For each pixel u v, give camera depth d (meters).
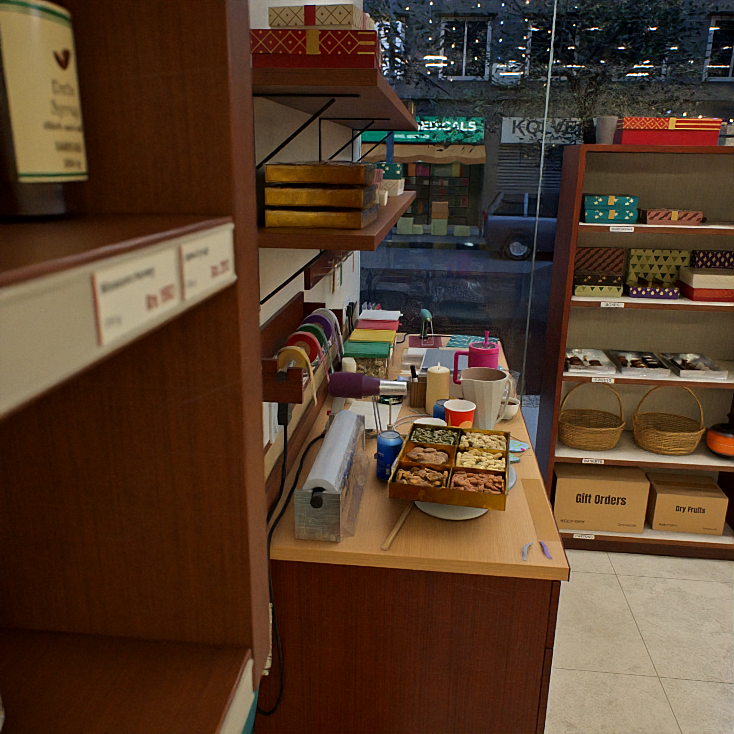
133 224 0.329
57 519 0.465
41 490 0.459
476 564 1.399
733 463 2.895
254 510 0.462
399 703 1.523
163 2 0.362
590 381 2.821
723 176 2.872
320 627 1.485
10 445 0.451
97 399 0.435
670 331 3.084
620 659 2.409
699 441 3.118
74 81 0.340
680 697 2.243
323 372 2.372
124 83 0.376
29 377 0.199
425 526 1.526
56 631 0.491
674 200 2.919
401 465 1.574
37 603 0.487
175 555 0.463
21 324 0.194
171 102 0.376
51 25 0.316
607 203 2.686
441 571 1.413
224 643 0.481
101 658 0.466
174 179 0.388
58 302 0.213
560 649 2.453
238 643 0.479
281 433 1.753
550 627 1.428
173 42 0.367
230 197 0.388
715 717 2.164
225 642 0.480
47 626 0.493
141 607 0.479
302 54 1.203
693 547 3.022
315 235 1.235
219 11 0.360
